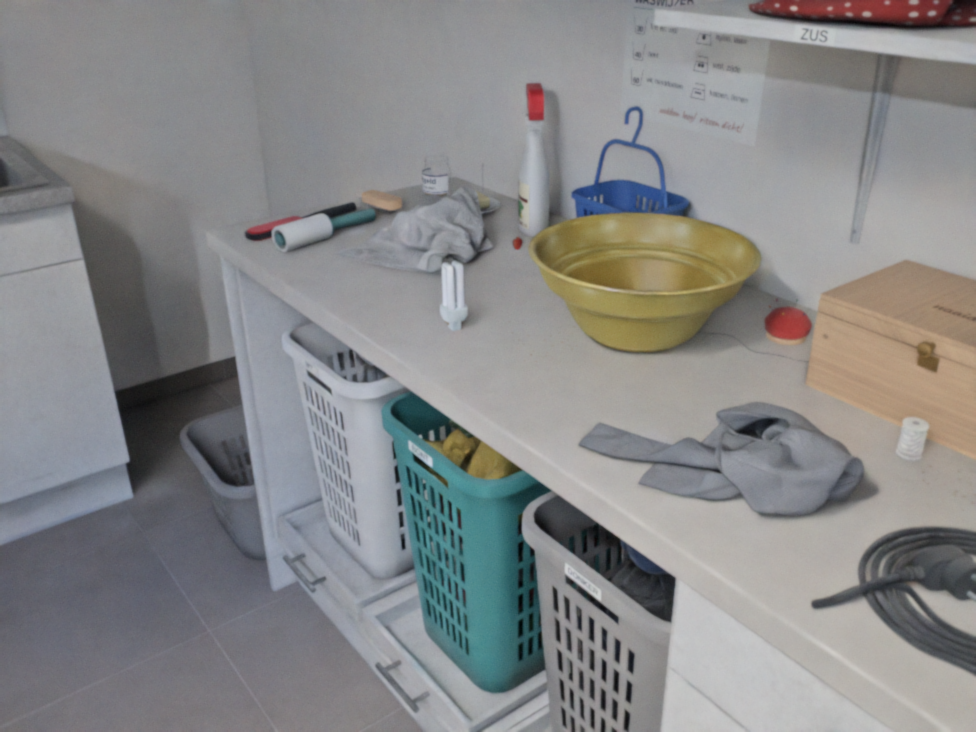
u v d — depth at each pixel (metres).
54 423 2.276
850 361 1.133
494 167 1.979
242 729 1.837
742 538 0.917
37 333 2.173
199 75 2.758
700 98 1.479
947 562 0.831
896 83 1.215
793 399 1.165
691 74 1.480
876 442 1.073
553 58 1.732
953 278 1.177
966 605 0.829
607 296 1.174
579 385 1.204
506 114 1.894
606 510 0.982
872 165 1.270
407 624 1.832
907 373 1.076
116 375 2.937
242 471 2.513
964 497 0.975
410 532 1.688
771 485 0.935
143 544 2.364
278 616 2.122
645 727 1.244
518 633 1.686
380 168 2.378
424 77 2.097
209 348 3.101
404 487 1.635
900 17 0.898
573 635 1.315
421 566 1.699
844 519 0.943
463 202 1.613
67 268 2.161
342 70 2.392
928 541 0.900
